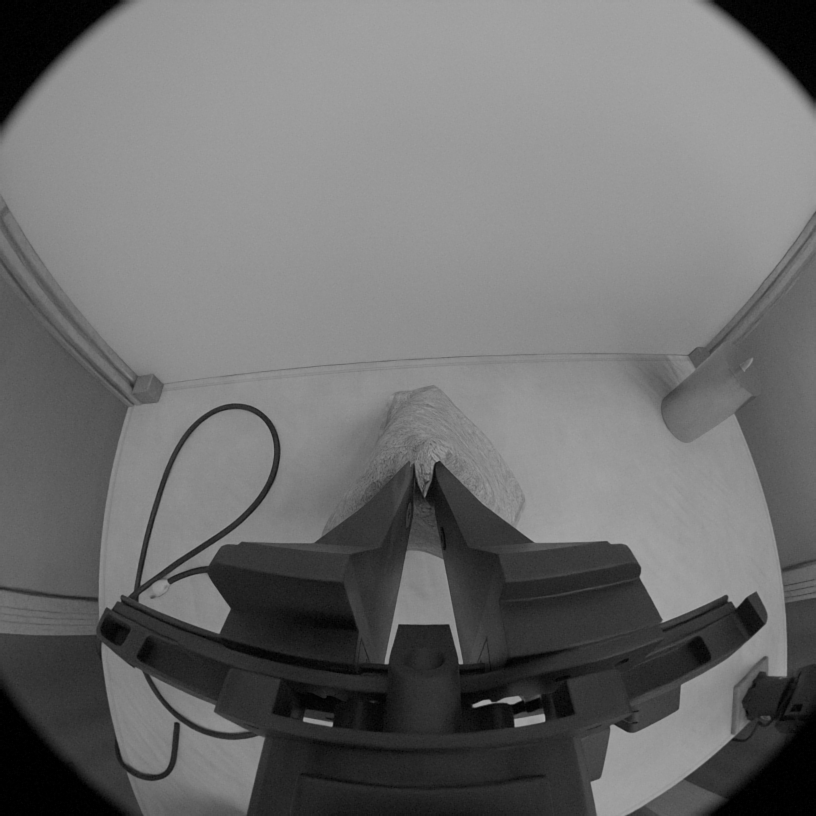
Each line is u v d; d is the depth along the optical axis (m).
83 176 0.094
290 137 0.134
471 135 0.147
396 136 0.145
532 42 0.087
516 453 0.302
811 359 0.236
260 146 0.134
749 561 0.231
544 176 0.172
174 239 0.172
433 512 0.116
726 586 0.220
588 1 0.054
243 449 0.288
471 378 0.343
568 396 0.339
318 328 0.290
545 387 0.343
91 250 0.146
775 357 0.316
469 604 0.067
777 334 0.304
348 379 0.335
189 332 0.259
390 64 0.103
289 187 0.164
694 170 0.142
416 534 0.174
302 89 0.108
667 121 0.114
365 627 0.056
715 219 0.179
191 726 0.137
